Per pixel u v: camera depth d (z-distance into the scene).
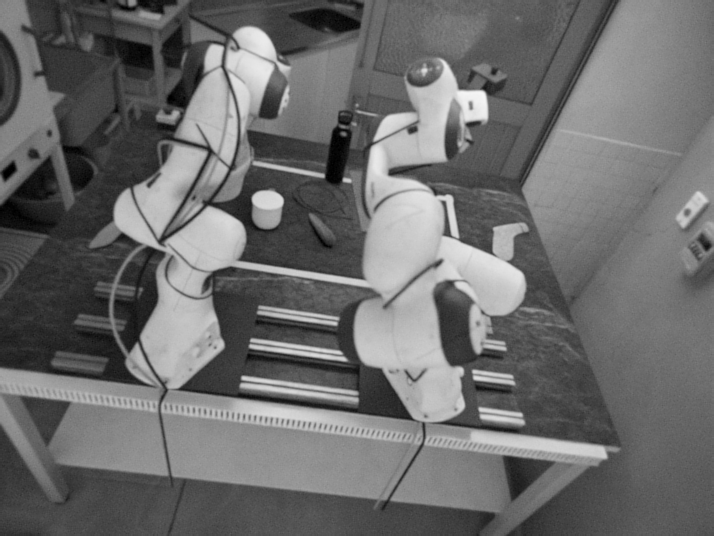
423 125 0.854
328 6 3.112
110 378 1.035
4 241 2.147
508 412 1.169
